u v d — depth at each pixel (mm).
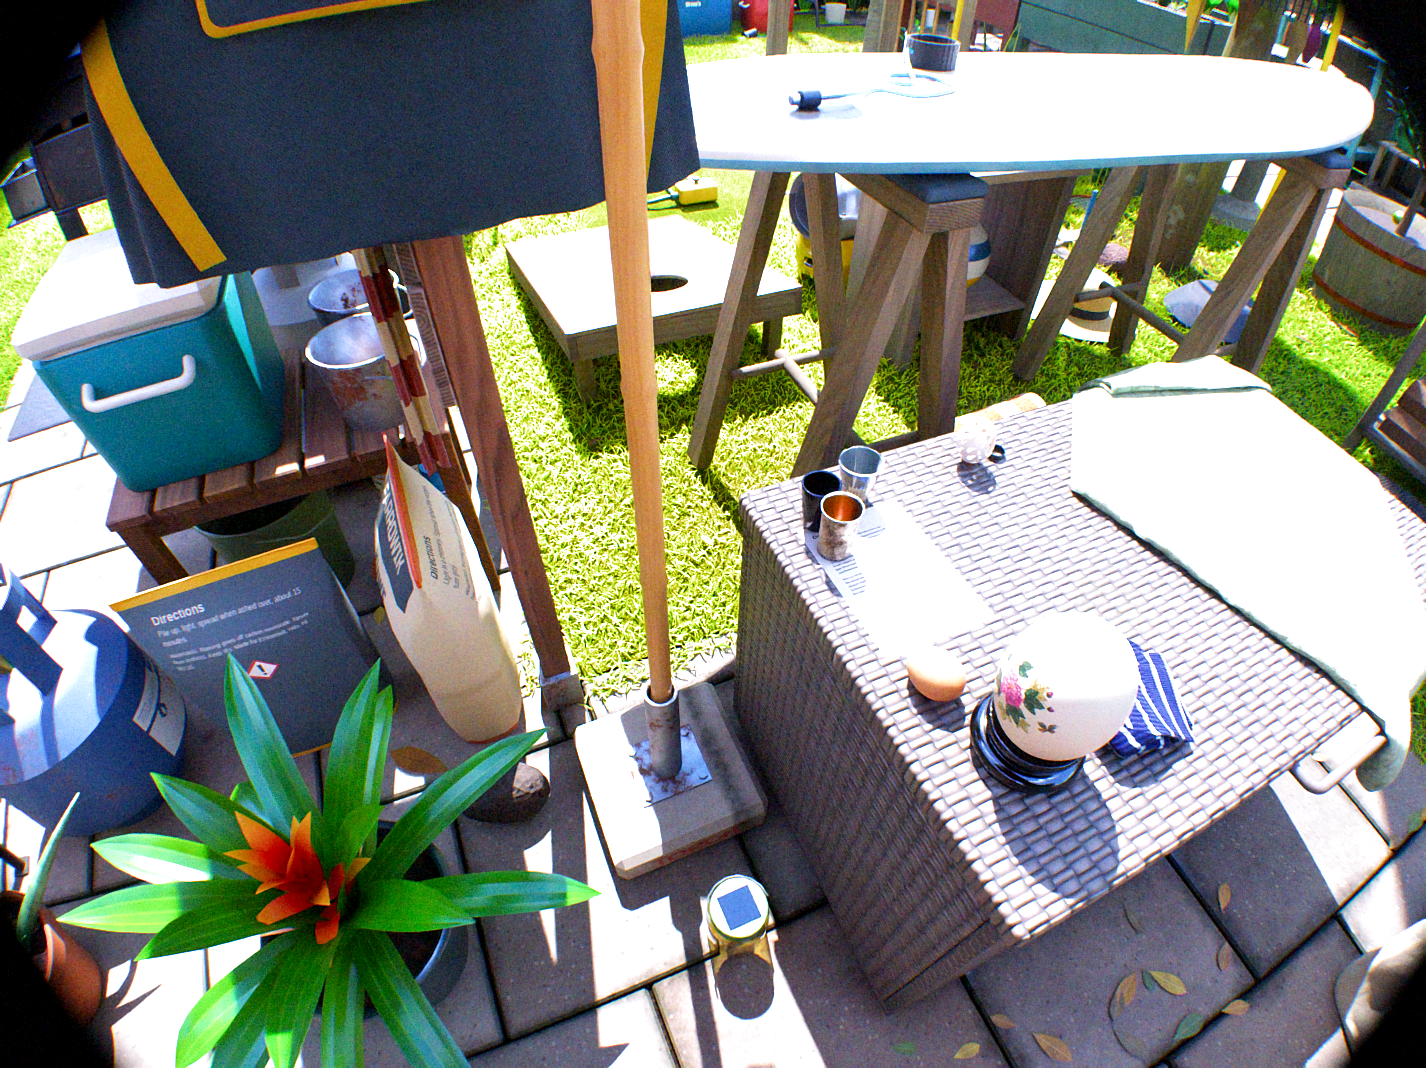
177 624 879
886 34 3443
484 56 485
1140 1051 852
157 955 520
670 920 977
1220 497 802
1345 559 744
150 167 428
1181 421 906
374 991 695
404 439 1088
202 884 639
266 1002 636
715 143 774
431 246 609
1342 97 1225
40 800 827
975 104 918
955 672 596
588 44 514
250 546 1144
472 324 677
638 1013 894
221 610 897
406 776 1108
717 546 1441
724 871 1026
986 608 695
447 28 462
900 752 596
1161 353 2009
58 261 866
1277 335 2122
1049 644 489
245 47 412
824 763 816
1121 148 899
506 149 538
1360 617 682
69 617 918
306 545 915
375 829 803
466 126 514
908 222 912
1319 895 982
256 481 993
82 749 841
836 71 997
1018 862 528
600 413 1728
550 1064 847
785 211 2553
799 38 4686
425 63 474
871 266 985
